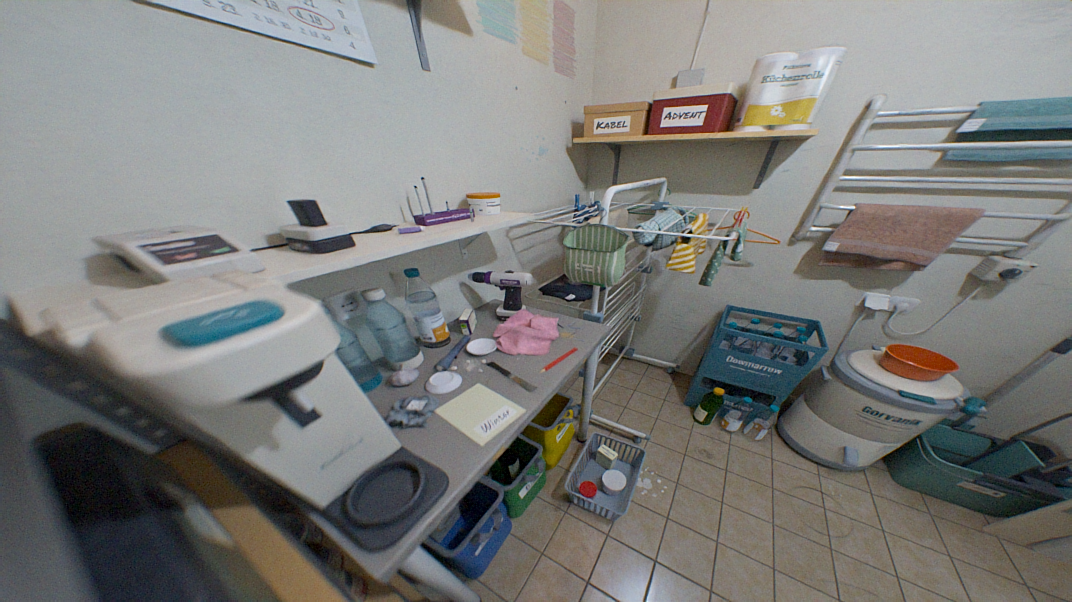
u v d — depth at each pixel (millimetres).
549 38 920
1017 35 733
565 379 748
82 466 332
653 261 1523
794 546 1025
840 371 1108
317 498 423
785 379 1240
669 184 1282
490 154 885
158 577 243
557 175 1217
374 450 481
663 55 1051
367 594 582
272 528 388
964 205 933
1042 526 962
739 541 1039
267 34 446
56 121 339
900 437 1062
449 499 471
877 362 1096
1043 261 926
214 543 326
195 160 431
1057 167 816
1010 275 905
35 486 145
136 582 240
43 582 105
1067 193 833
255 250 504
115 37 350
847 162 957
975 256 987
